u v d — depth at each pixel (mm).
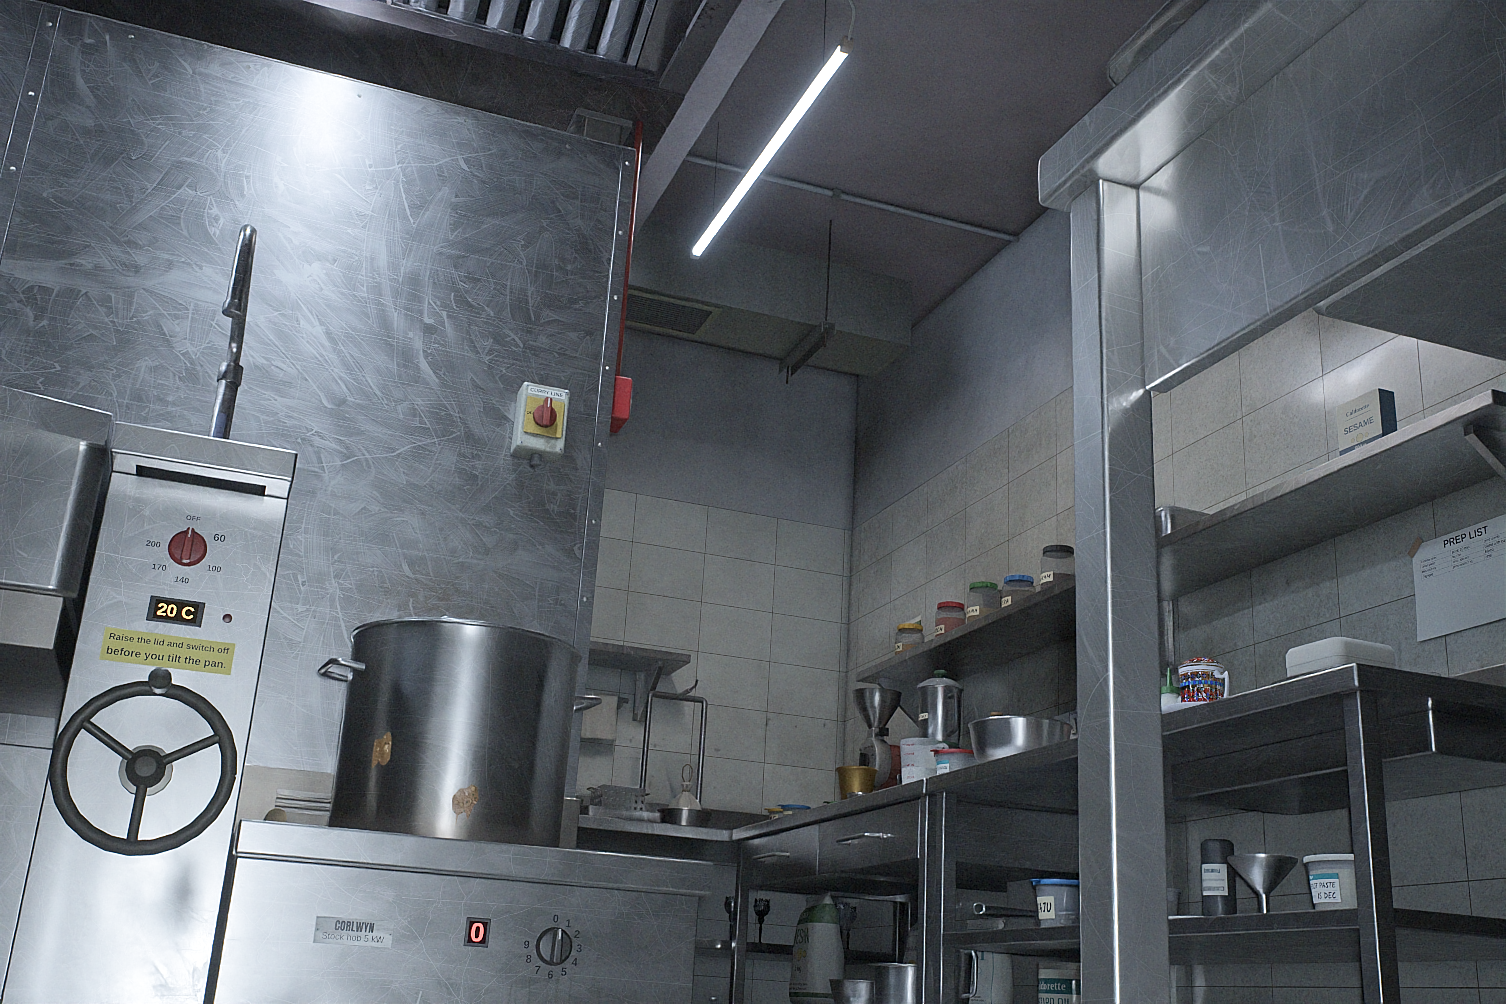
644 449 5998
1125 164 984
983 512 5134
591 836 5031
